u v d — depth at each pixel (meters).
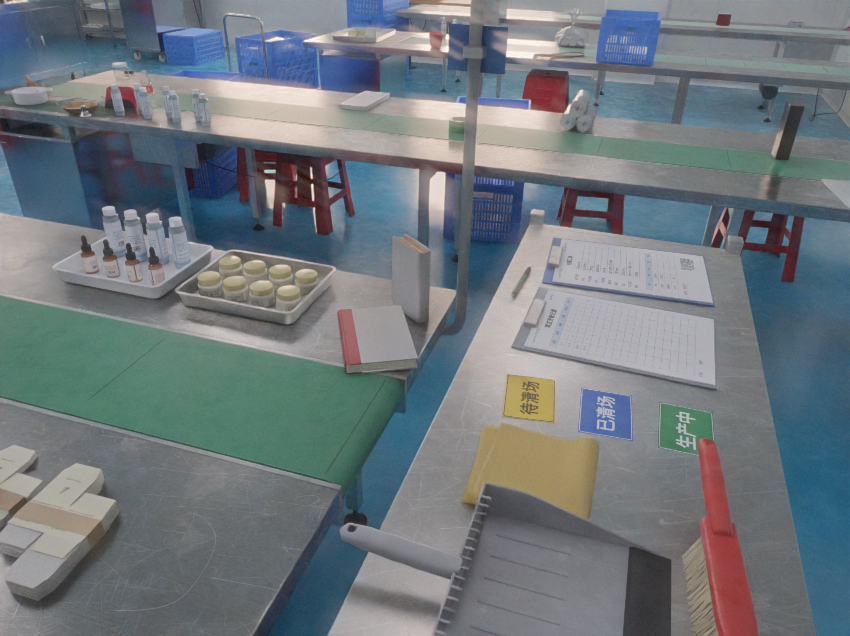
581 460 0.833
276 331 1.462
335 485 1.066
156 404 1.232
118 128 2.924
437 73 7.960
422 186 2.732
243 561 0.938
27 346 1.387
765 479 0.846
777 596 0.698
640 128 3.008
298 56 6.103
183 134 2.835
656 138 2.870
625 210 4.236
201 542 0.965
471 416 0.942
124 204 3.506
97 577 0.910
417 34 5.384
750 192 2.304
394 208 4.181
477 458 0.855
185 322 1.487
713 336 1.132
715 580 0.643
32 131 3.220
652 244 1.467
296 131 2.845
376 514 2.021
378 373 1.333
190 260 1.703
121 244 1.733
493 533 0.758
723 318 1.194
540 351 1.084
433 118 3.079
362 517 1.985
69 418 1.194
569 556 0.731
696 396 0.993
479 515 0.757
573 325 1.154
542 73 4.732
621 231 3.727
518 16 6.588
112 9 9.000
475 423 0.929
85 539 0.937
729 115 6.465
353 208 4.063
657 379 1.029
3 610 0.864
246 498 1.040
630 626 0.656
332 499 1.042
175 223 1.636
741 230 3.353
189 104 3.206
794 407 2.519
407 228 3.913
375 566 0.719
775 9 7.150
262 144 2.740
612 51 4.360
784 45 6.021
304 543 0.967
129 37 8.094
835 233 3.985
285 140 2.726
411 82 7.481
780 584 0.711
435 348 2.816
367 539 0.677
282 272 1.597
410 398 2.517
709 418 0.948
